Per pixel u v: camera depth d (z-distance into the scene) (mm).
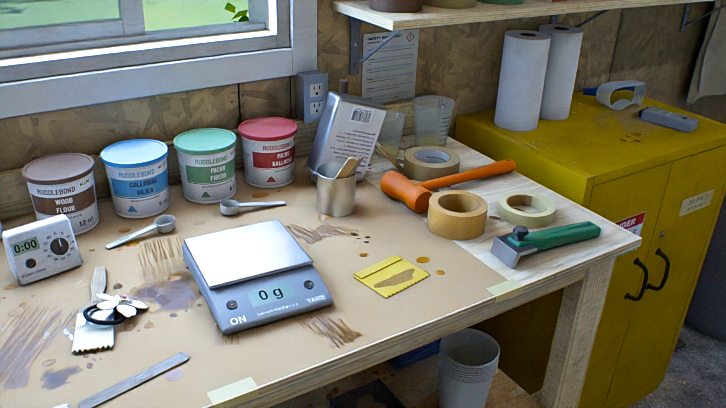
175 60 1238
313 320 927
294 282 961
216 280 932
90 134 1201
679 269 1783
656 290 1691
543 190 1341
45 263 993
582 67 1885
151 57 1204
